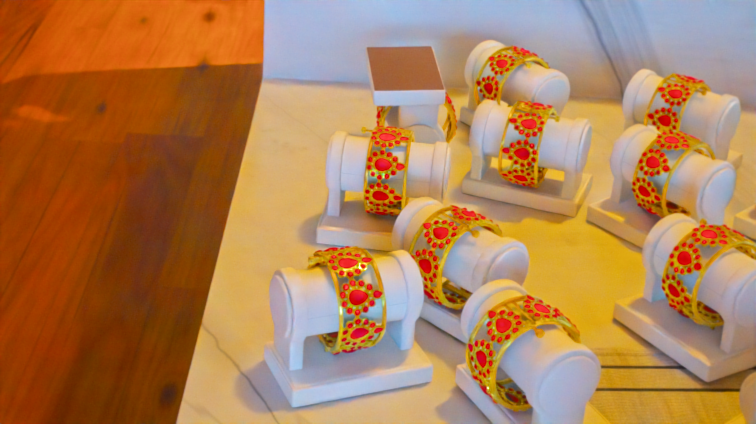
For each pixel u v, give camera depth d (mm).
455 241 946
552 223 1138
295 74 1373
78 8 3946
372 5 1338
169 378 2391
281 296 892
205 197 2982
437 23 1345
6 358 2416
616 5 1332
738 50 1350
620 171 1126
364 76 1372
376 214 1105
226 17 3947
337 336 940
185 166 3106
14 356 2423
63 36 3752
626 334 996
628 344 984
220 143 3220
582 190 1162
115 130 3251
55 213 2883
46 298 2594
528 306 857
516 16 1339
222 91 3485
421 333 982
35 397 2322
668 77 1214
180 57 3667
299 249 1077
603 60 1358
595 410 884
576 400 844
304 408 897
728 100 1187
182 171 3084
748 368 957
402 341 933
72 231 2821
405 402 909
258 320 985
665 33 1344
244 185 1167
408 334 932
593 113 1340
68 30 3793
